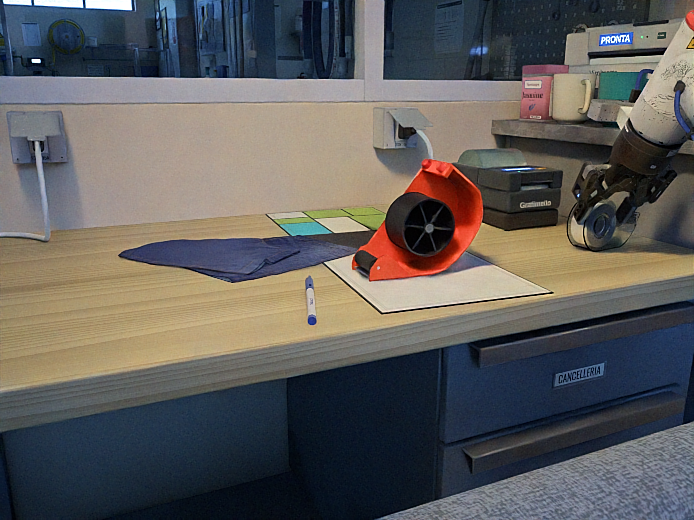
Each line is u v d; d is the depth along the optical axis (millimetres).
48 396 530
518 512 125
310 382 1188
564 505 128
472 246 984
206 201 1189
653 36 1206
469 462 790
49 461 1184
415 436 829
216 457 1330
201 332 634
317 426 1179
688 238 1042
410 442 844
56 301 725
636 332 825
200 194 1181
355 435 1015
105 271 844
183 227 1111
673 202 1060
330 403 1103
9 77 1039
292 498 1271
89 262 887
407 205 804
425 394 792
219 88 1184
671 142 787
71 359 571
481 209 823
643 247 981
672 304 870
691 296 856
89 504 1237
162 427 1262
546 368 807
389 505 926
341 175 1293
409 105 1320
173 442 1280
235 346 600
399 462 880
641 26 1228
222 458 1336
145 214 1148
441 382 758
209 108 1150
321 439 1167
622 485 134
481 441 790
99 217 1116
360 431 995
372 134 1300
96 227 1108
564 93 1239
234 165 1195
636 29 1238
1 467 1078
